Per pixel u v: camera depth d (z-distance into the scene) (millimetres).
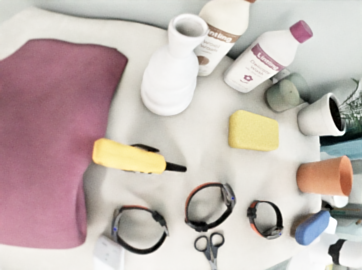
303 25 165
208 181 235
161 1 120
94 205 83
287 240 346
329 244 527
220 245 220
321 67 354
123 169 111
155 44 174
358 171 2011
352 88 434
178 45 99
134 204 140
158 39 177
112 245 81
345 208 2039
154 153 143
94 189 90
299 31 171
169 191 185
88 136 70
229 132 271
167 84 134
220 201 244
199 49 175
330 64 340
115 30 90
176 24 90
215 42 169
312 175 366
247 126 271
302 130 450
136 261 111
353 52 288
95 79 76
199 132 236
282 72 377
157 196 170
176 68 128
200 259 191
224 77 276
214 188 241
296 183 404
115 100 129
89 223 62
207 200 228
